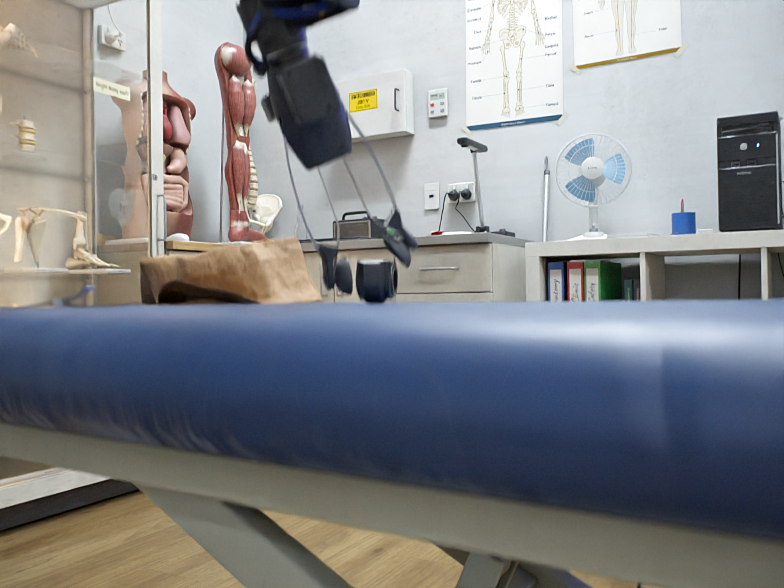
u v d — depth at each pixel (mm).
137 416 445
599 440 286
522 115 2984
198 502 698
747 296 2577
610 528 381
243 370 400
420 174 3215
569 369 302
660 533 367
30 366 509
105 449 615
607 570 381
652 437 276
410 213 3239
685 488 271
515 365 316
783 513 255
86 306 841
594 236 2576
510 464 310
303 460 384
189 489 558
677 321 307
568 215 2891
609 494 290
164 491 725
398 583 1740
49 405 496
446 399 326
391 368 349
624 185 2600
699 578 357
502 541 414
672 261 2700
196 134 3417
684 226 2549
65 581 1783
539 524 402
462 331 349
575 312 378
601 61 2828
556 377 304
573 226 2881
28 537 2120
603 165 2587
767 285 2185
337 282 738
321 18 651
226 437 405
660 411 276
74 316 548
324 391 365
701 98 2652
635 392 284
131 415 448
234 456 426
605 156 2821
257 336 413
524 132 2981
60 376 488
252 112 3151
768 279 2248
